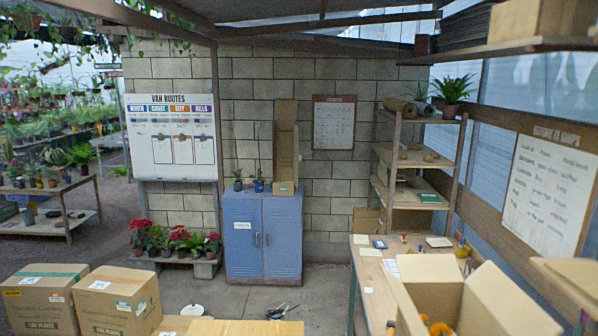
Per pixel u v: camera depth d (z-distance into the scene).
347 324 2.766
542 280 1.614
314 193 3.639
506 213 1.917
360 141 3.459
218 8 2.448
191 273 3.651
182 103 3.322
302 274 3.657
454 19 1.777
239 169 3.371
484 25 1.518
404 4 2.873
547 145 1.586
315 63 3.259
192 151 3.453
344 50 3.168
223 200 3.187
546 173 1.590
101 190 6.245
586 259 1.229
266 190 3.366
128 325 1.959
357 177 3.570
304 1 2.477
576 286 1.050
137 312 1.952
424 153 2.859
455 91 2.372
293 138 3.265
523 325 1.032
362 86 3.304
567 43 1.080
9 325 2.830
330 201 3.658
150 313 2.087
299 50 3.231
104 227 4.734
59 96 7.014
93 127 8.368
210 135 3.403
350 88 3.313
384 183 3.068
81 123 8.426
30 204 4.490
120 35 3.219
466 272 1.953
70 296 2.018
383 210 3.047
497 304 1.152
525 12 1.222
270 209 3.192
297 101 3.369
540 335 0.972
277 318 2.947
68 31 3.694
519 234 1.791
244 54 3.260
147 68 3.331
